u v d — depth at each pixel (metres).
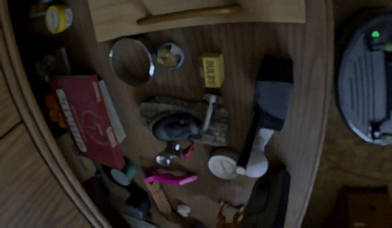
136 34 0.303
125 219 0.736
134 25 0.276
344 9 0.637
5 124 0.187
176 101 0.333
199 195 0.458
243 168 0.150
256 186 0.326
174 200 0.510
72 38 0.359
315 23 0.205
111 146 0.375
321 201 1.201
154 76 0.324
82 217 0.300
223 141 0.325
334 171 1.050
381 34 0.443
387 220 0.723
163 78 0.331
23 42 0.384
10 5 0.320
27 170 0.216
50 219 0.243
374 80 0.528
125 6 0.264
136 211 0.504
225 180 0.400
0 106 0.179
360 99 0.585
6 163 0.187
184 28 0.274
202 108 0.319
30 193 0.217
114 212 0.723
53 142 0.257
